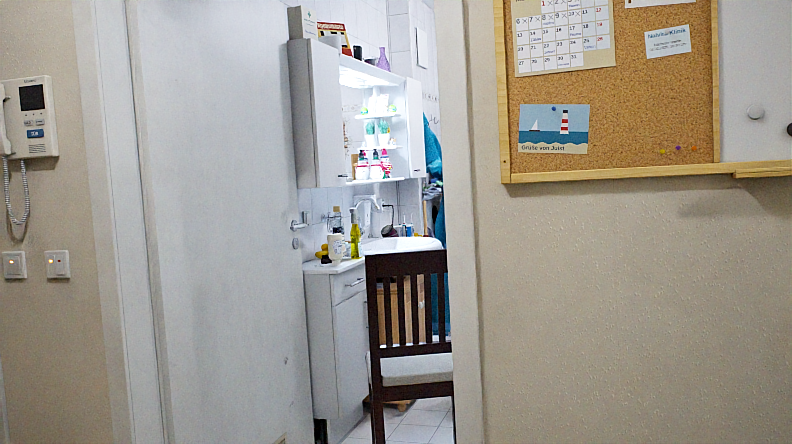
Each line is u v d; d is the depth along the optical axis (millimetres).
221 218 2335
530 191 1481
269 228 2660
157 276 2015
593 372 1478
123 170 1870
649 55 1367
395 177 4302
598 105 1408
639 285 1430
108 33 1829
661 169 1376
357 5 4055
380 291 3404
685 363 1417
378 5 4431
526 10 1431
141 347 1919
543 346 1506
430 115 5009
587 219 1450
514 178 1469
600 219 1442
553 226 1473
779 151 1314
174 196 2087
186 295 2130
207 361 2230
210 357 2247
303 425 2898
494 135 1494
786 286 1344
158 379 2031
